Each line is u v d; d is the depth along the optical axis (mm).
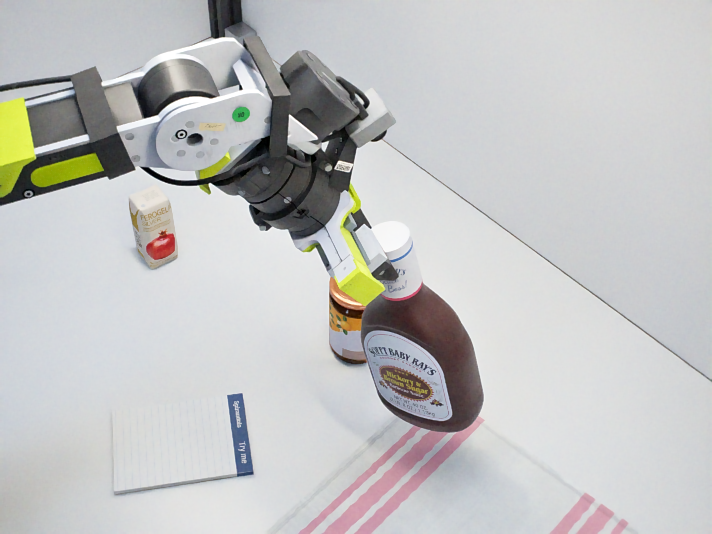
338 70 1458
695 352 1154
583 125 1120
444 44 1242
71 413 1107
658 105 1021
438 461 1071
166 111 657
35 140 655
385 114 740
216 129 673
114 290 1238
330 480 1053
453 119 1301
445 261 1283
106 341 1180
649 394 1140
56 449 1074
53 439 1083
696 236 1066
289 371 1154
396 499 1038
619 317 1221
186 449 1069
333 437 1092
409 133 1394
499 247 1303
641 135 1059
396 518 1023
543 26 1094
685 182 1042
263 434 1093
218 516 1021
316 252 1290
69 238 1300
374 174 1400
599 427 1107
